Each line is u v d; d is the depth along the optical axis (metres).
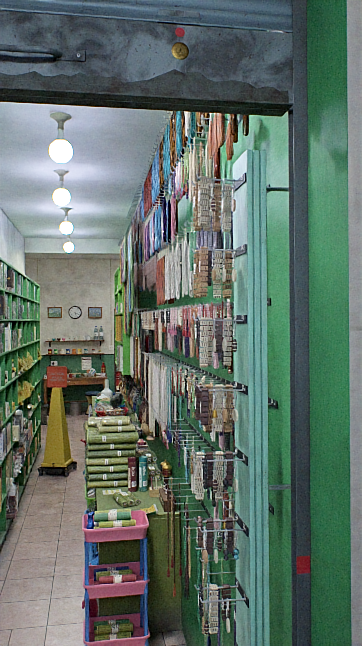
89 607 3.299
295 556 1.356
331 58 1.173
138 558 3.352
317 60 1.244
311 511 1.297
